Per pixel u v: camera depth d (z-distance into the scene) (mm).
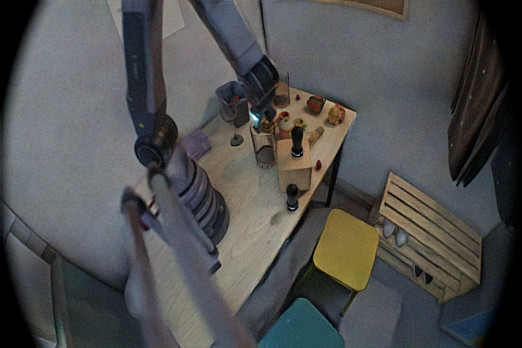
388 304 928
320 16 797
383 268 1071
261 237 605
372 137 999
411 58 588
